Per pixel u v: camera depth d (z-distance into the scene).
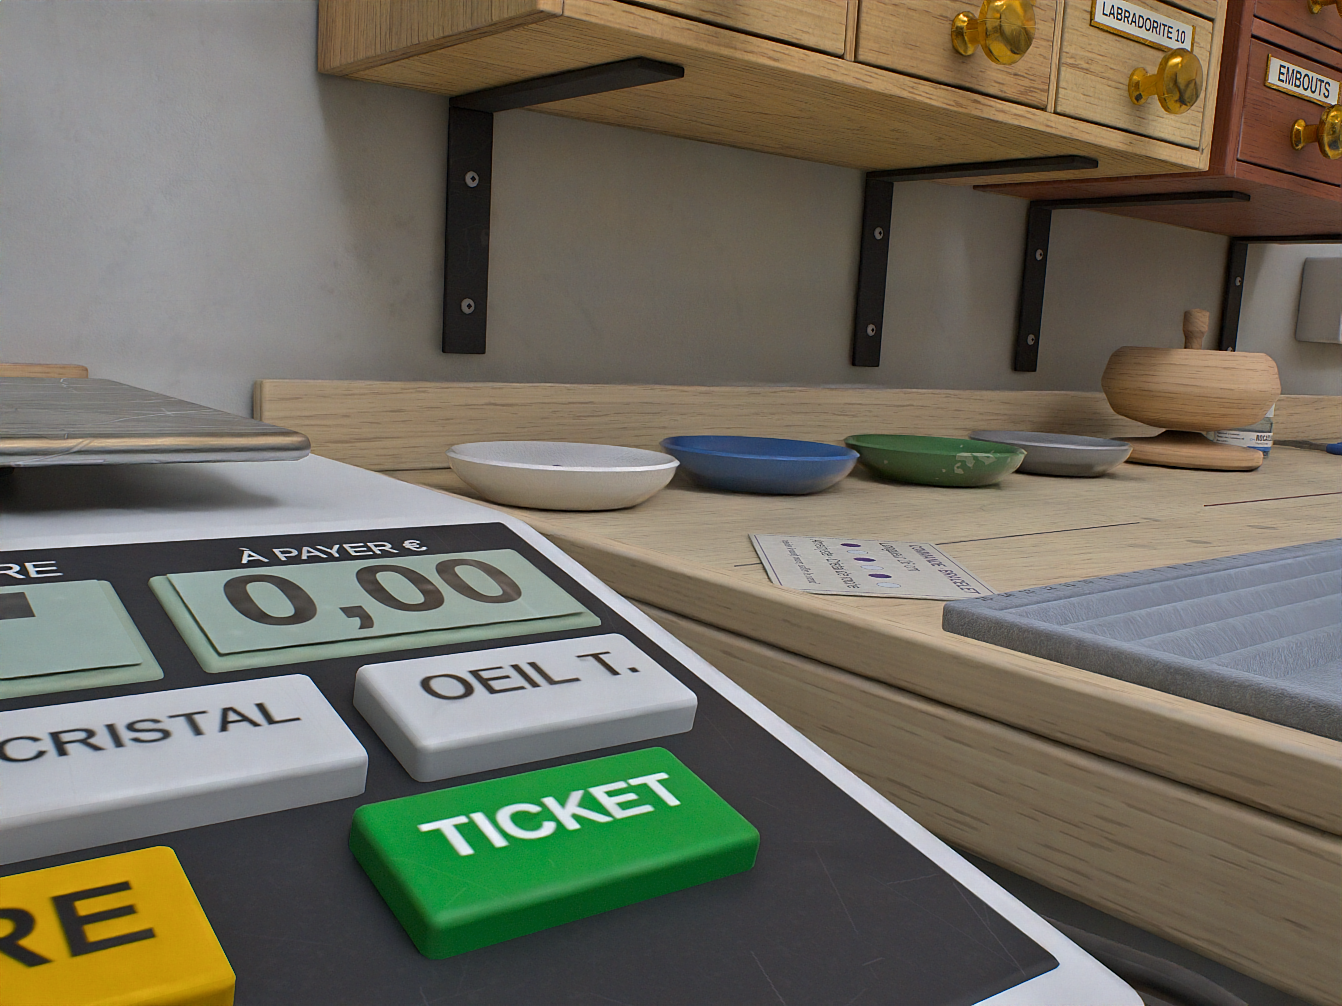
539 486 0.512
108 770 0.107
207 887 0.102
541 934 0.105
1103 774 0.249
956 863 0.128
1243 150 0.768
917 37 0.570
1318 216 0.950
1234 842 0.228
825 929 0.113
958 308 0.920
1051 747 0.258
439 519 0.192
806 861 0.122
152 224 0.557
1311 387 1.303
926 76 0.579
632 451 0.597
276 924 0.100
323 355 0.616
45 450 0.168
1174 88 0.657
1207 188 0.824
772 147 0.748
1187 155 0.728
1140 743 0.242
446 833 0.108
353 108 0.607
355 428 0.613
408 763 0.123
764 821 0.128
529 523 0.411
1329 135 0.778
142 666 0.131
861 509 0.586
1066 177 0.809
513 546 0.186
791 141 0.720
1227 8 0.753
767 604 0.322
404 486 0.223
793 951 0.109
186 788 0.108
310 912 0.102
